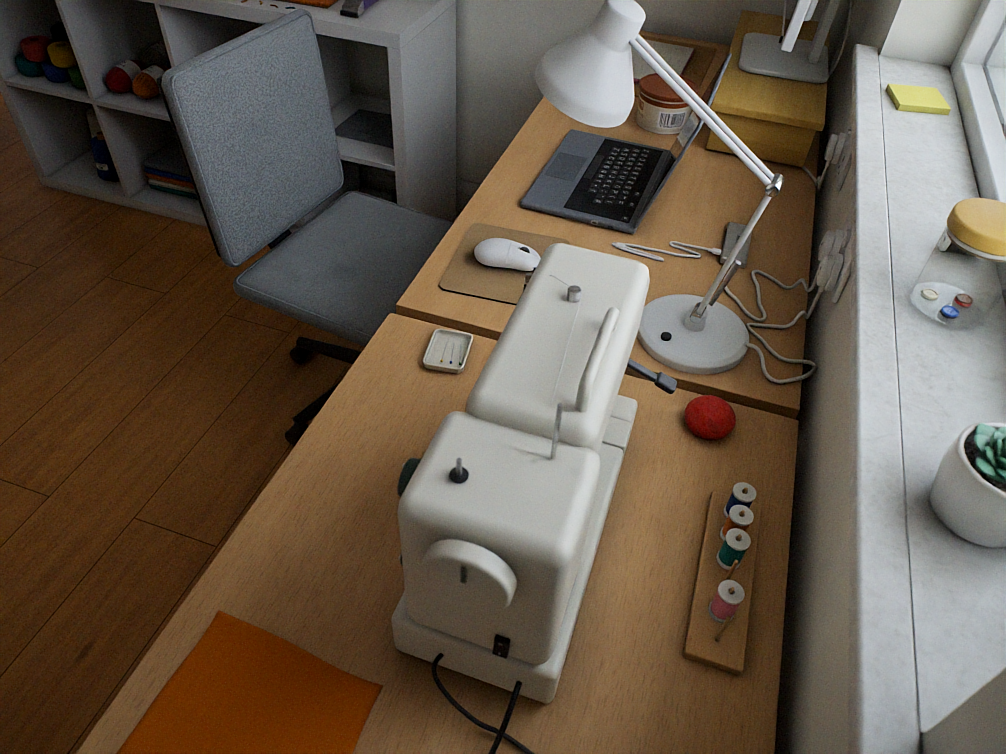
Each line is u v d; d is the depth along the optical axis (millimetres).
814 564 827
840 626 685
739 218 1379
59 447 1854
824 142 1684
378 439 963
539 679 688
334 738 700
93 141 2558
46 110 2589
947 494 569
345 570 827
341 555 840
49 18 2507
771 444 987
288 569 824
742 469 955
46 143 2623
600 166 1462
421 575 627
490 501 575
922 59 1270
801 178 1495
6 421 1906
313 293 1605
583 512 580
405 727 711
